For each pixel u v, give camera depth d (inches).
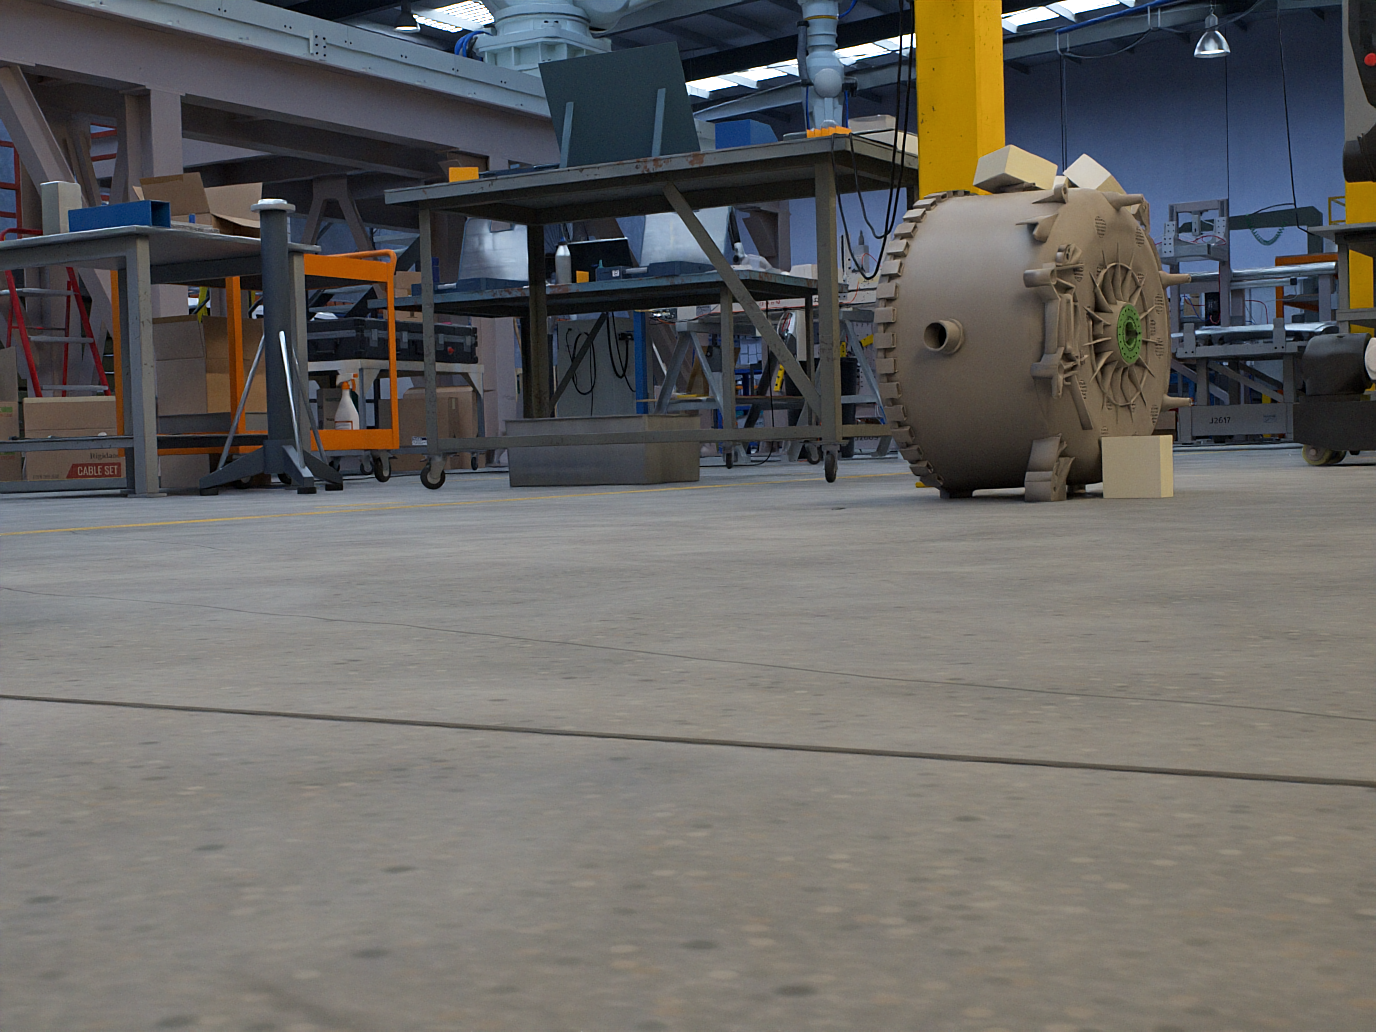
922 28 159.84
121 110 400.18
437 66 482.80
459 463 477.78
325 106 441.61
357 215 551.55
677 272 318.18
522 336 378.02
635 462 208.81
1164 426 614.10
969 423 120.18
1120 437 119.05
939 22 159.02
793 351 395.66
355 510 141.12
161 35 397.41
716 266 196.19
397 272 416.61
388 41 466.04
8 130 365.64
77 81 382.43
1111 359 121.40
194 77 405.52
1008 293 116.68
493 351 497.71
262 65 423.54
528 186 204.38
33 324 413.77
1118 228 122.06
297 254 239.83
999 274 117.43
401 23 1236.21
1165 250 568.98
